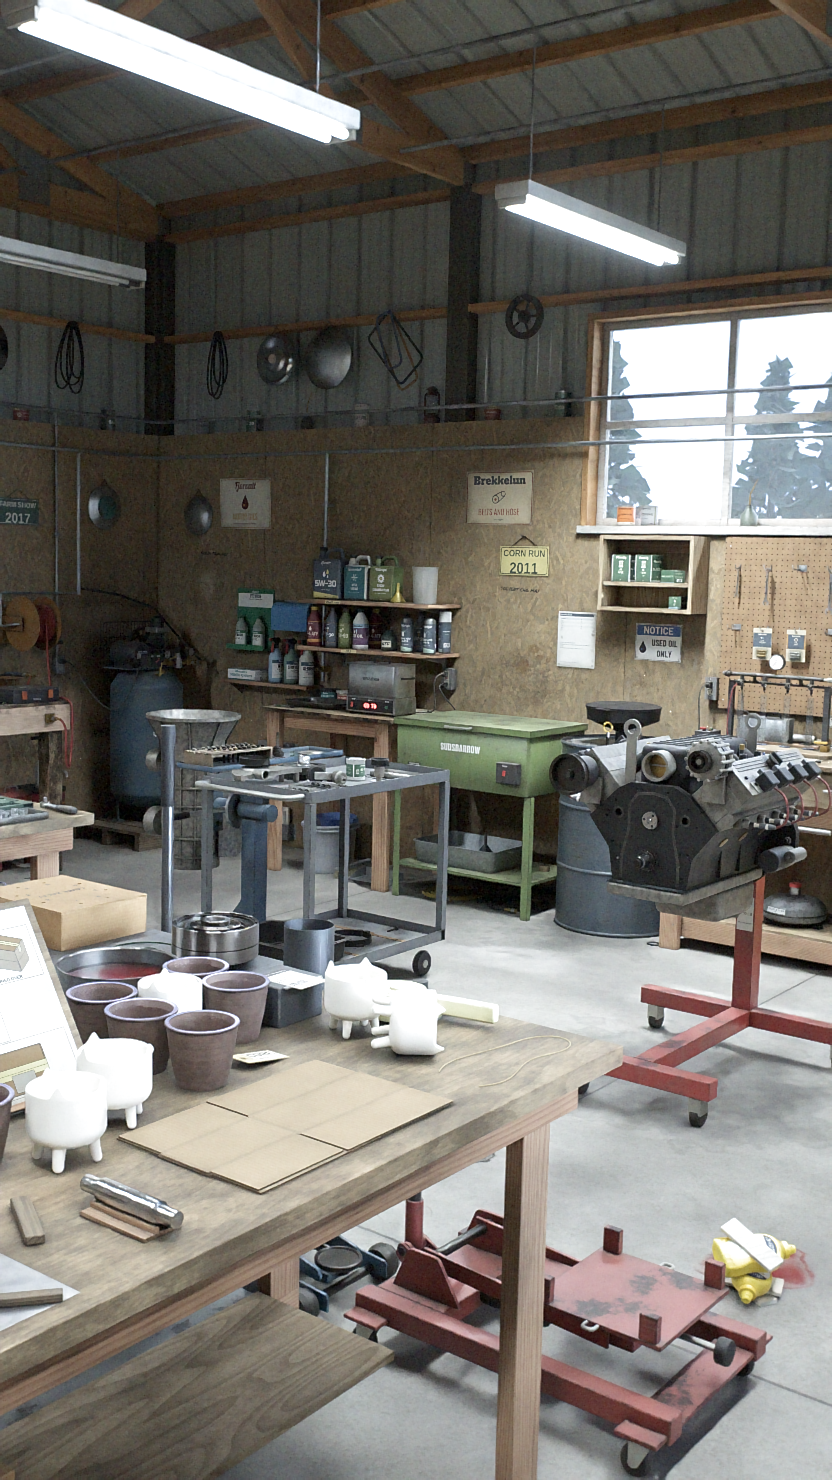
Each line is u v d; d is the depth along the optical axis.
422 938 5.960
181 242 9.077
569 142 7.319
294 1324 2.862
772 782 4.388
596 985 6.006
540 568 7.526
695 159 6.957
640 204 7.182
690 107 6.936
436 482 7.890
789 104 6.626
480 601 7.776
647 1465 2.741
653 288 7.065
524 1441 2.661
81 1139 1.991
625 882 4.593
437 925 6.070
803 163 6.672
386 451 8.005
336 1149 2.083
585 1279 3.064
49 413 8.679
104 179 8.711
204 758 5.820
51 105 8.249
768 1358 3.191
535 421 7.483
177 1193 1.943
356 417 8.252
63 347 8.692
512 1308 2.606
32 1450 2.439
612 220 5.805
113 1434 2.489
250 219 8.743
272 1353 2.755
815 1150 4.347
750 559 6.806
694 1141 4.392
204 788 5.542
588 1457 2.820
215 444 8.869
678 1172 4.164
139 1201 1.830
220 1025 2.392
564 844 6.916
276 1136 2.125
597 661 7.370
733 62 6.568
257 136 8.092
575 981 6.056
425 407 7.869
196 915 3.091
